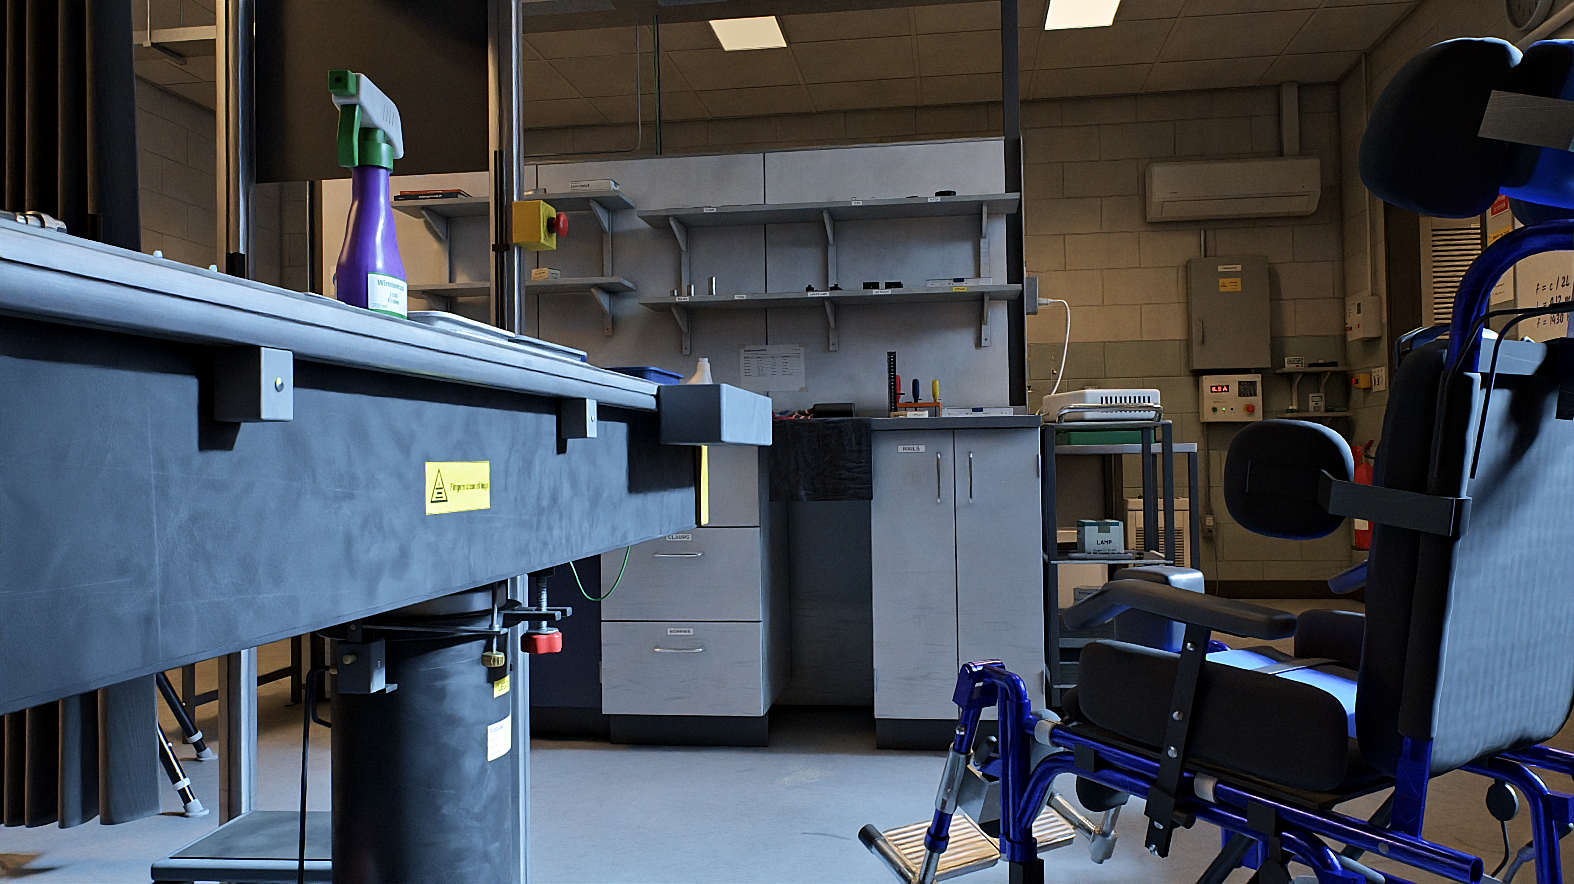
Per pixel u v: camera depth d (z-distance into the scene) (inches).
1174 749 46.17
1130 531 235.77
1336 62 232.54
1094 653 50.43
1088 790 64.58
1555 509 44.61
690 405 55.75
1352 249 238.47
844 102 253.60
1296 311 245.34
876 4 147.61
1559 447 44.17
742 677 122.06
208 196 251.43
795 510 142.82
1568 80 39.37
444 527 35.48
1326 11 205.53
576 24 152.76
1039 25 210.08
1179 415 248.22
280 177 80.01
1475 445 40.63
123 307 20.08
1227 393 242.44
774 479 120.49
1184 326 248.49
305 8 80.03
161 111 236.93
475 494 37.79
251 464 25.81
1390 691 41.41
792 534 142.81
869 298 137.55
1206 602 43.54
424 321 38.04
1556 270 156.84
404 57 78.93
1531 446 42.91
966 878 84.84
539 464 43.69
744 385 145.49
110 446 21.51
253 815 73.07
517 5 77.10
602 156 267.50
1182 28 212.66
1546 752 50.48
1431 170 40.57
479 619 51.13
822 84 240.79
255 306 23.88
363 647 47.87
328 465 28.98
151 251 233.18
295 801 107.09
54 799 88.24
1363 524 223.01
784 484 120.32
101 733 87.76
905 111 257.91
